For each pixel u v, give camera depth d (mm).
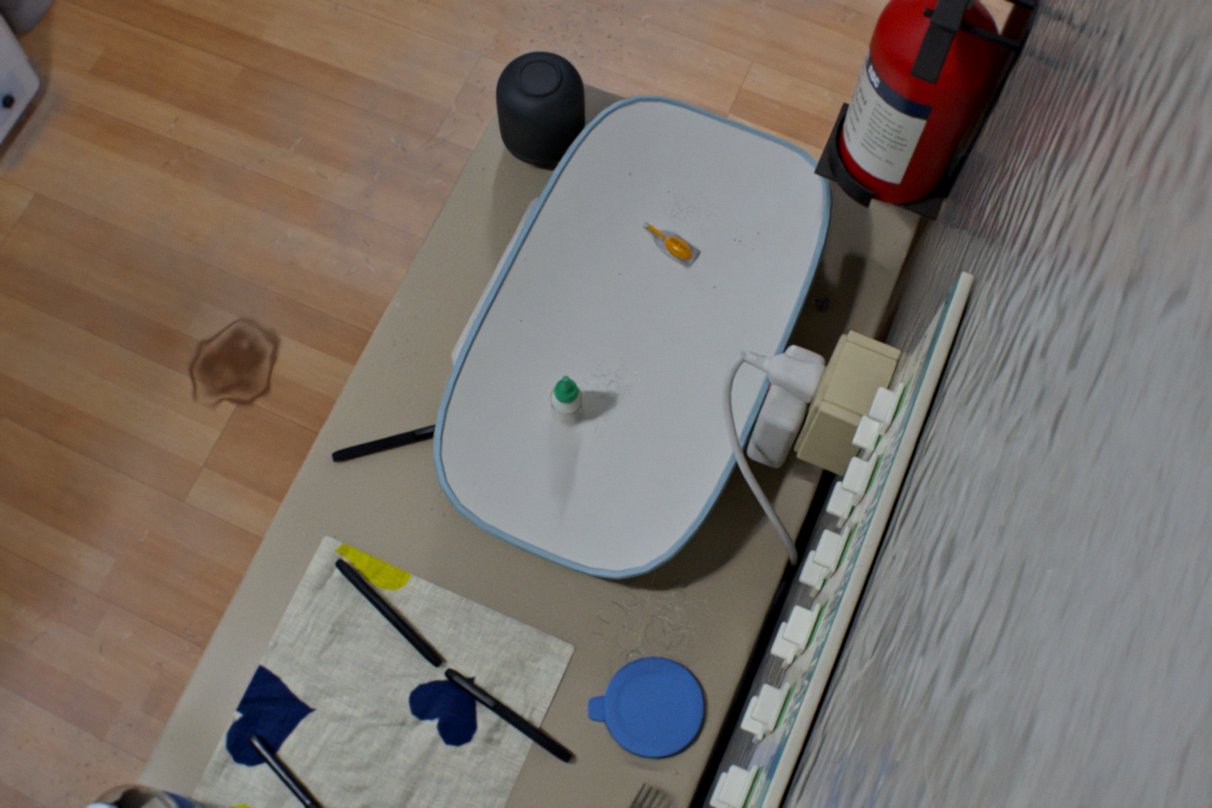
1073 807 205
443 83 2335
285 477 2063
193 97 2319
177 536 2025
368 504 1222
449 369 1273
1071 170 493
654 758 1143
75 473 2059
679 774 1138
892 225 1338
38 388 2111
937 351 661
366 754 1138
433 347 1281
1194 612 188
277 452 2078
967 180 1051
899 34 1037
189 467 2066
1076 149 501
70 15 2386
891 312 1428
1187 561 200
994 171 832
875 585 590
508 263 1221
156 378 2121
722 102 2329
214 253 2205
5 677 1938
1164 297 279
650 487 1174
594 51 2365
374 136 2293
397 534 1212
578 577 1201
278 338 2150
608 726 1144
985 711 291
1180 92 342
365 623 1181
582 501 1173
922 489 564
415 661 1168
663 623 1186
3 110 2198
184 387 2116
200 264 2197
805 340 1290
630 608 1191
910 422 647
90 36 2368
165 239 2214
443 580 1198
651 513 1161
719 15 2399
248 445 2082
